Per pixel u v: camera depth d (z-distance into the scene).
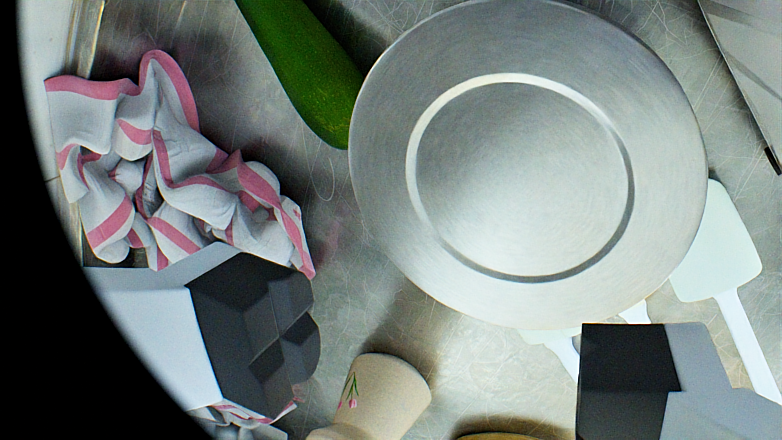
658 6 0.323
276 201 0.299
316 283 0.339
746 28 0.162
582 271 0.147
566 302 0.148
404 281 0.336
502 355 0.338
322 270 0.338
